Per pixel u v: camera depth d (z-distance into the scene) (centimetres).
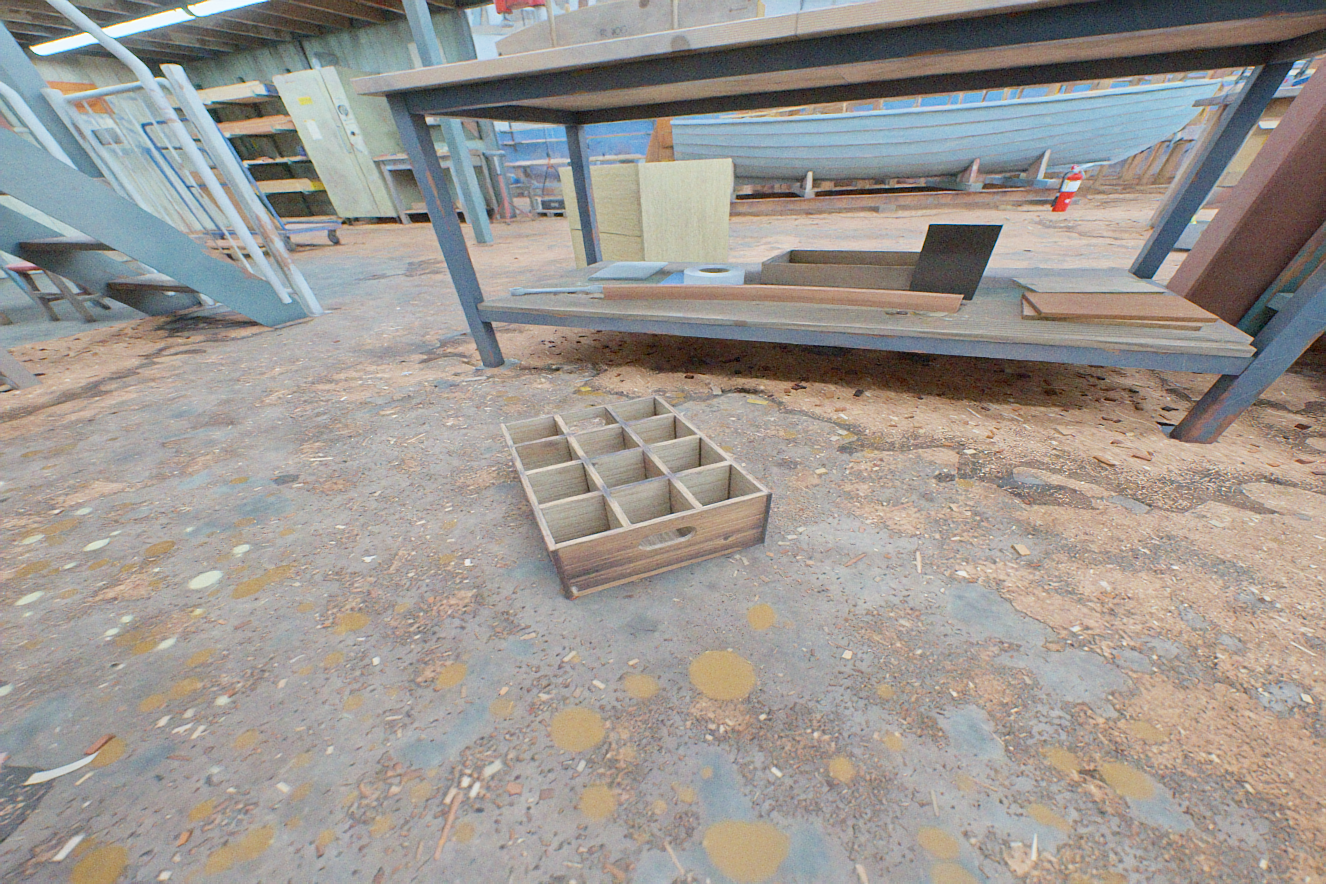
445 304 221.9
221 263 178.3
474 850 42.2
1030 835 41.3
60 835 44.7
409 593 68.6
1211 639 56.5
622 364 142.4
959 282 109.5
